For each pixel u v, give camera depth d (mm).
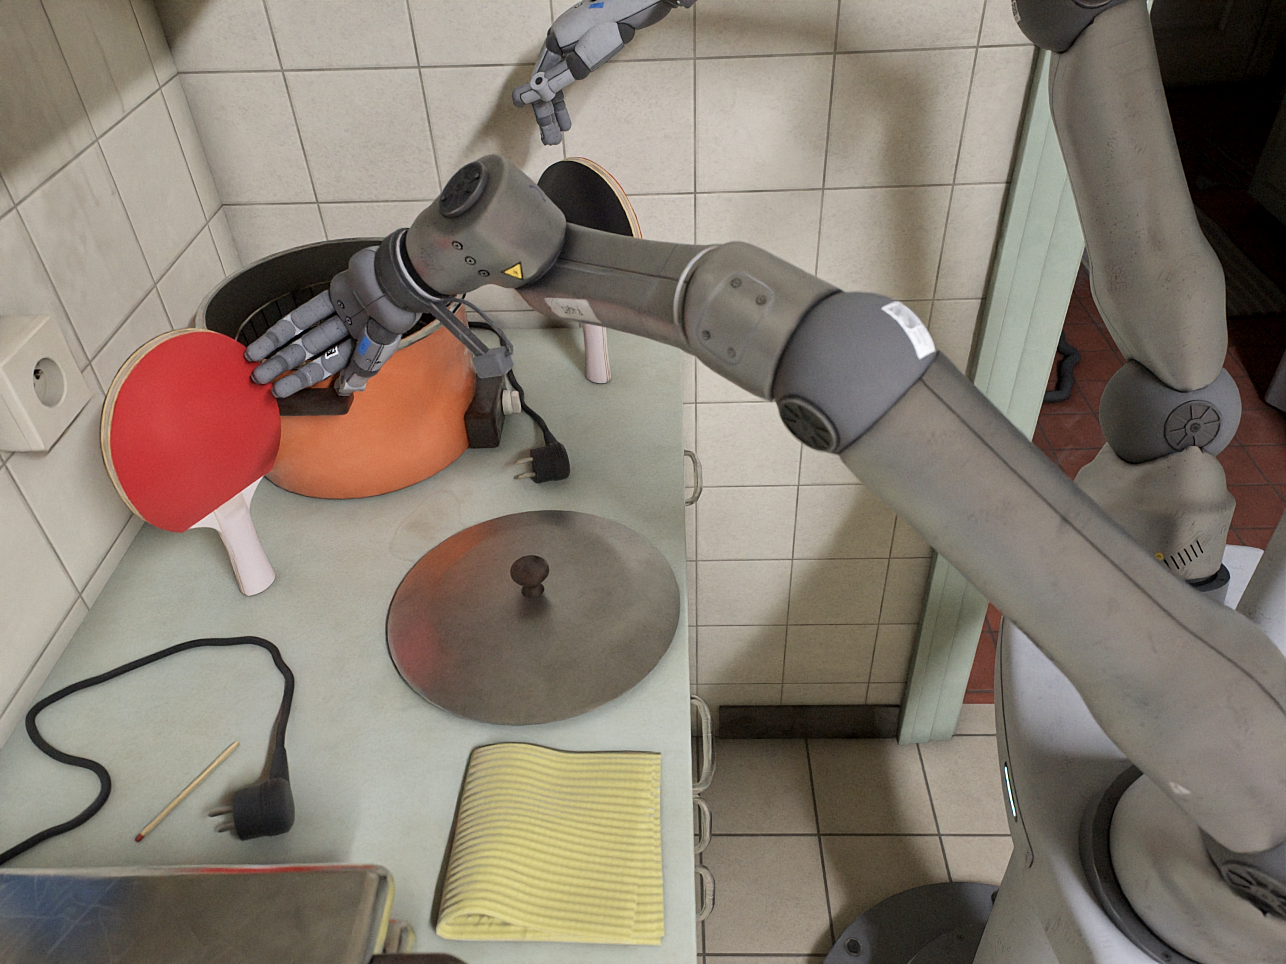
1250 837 552
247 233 1205
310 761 767
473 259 702
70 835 727
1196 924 632
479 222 676
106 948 543
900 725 1774
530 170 1148
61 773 769
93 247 922
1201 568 889
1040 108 1073
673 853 696
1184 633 535
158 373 756
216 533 980
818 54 1062
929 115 1101
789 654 1678
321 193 1171
